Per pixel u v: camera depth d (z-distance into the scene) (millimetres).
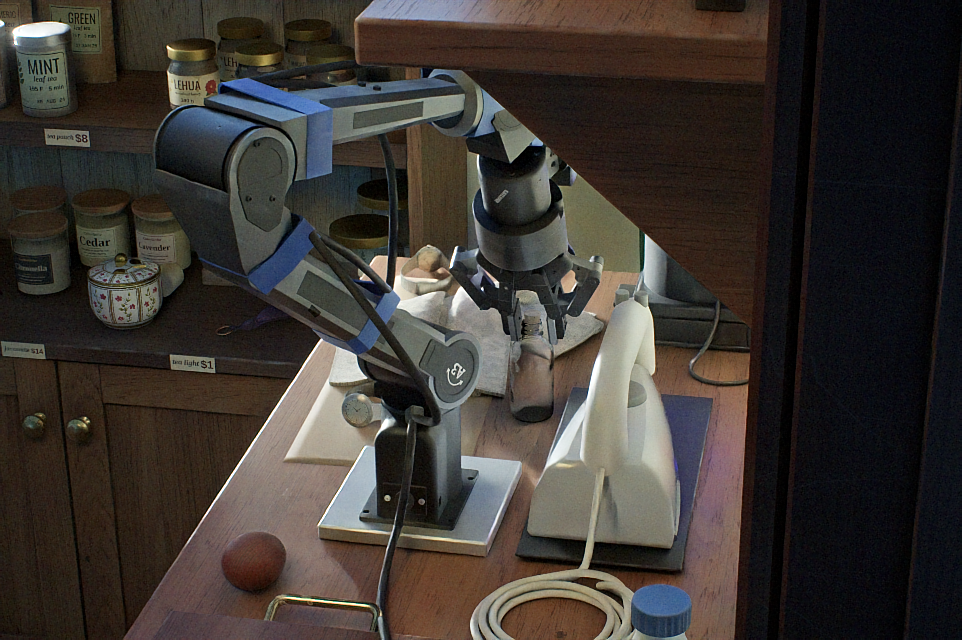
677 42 782
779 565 676
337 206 2730
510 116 1445
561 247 1552
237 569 1396
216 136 1239
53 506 2625
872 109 594
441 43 802
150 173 2767
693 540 1486
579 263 1578
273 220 1263
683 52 783
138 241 2708
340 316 1364
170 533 2615
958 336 607
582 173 887
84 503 2613
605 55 790
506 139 1452
